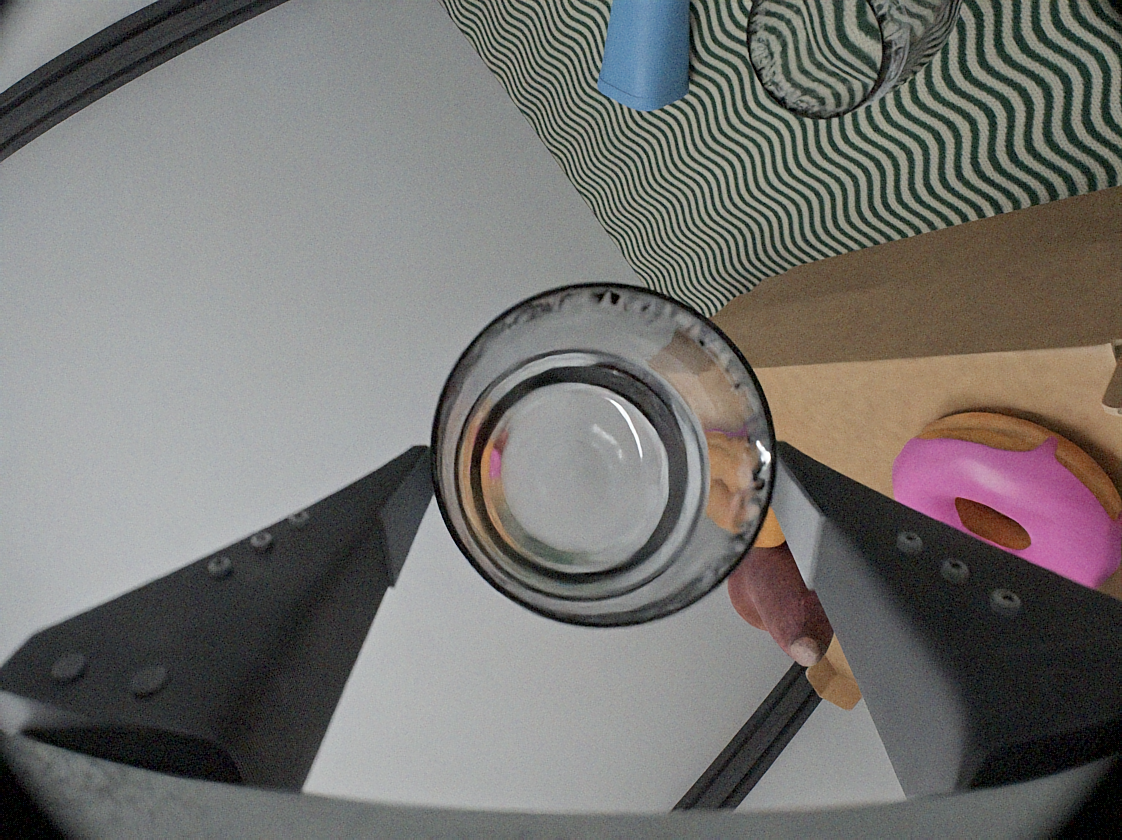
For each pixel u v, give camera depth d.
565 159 0.662
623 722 0.647
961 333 0.255
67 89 0.463
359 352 0.580
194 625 0.072
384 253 0.597
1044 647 0.062
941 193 0.366
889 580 0.078
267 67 0.567
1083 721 0.051
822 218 0.454
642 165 0.573
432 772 0.567
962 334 0.254
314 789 0.526
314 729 0.076
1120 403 0.172
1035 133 0.298
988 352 0.232
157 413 0.509
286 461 0.547
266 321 0.551
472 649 0.594
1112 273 0.216
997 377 0.234
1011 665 0.060
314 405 0.560
